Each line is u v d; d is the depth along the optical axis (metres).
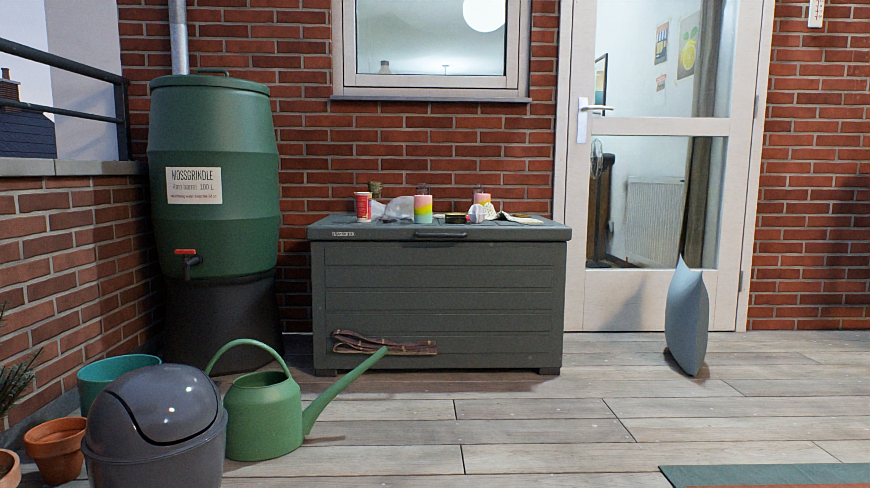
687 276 2.028
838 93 2.393
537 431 1.537
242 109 1.868
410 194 2.384
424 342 1.912
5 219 1.376
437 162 2.369
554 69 2.333
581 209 2.401
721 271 2.465
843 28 2.355
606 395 1.788
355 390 1.813
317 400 1.478
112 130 2.299
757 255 2.482
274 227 2.036
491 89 2.364
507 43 2.335
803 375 1.979
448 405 1.703
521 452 1.421
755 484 1.275
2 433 1.366
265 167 1.955
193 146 1.797
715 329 2.503
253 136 1.900
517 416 1.630
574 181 2.383
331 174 2.359
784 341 2.378
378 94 2.348
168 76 1.802
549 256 1.891
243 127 1.869
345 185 2.367
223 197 1.845
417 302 1.896
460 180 2.383
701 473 1.320
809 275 2.504
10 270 1.393
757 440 1.498
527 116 2.356
